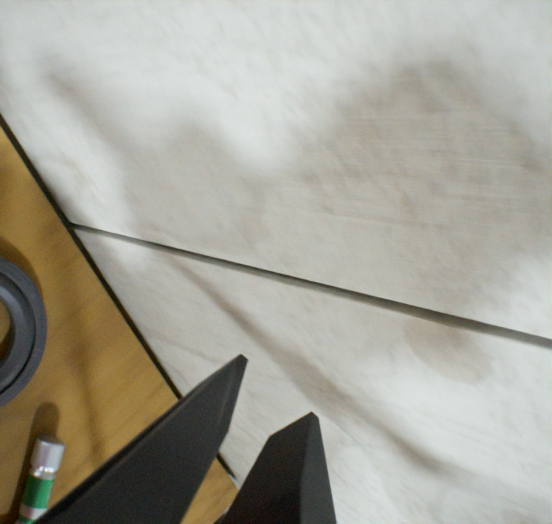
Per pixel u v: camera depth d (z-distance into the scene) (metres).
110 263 0.332
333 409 0.263
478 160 0.139
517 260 0.149
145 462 0.080
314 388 0.262
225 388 0.098
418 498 0.261
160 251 0.281
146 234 0.281
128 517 0.073
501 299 0.161
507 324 0.165
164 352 0.362
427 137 0.145
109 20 0.200
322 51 0.150
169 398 0.379
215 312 0.281
